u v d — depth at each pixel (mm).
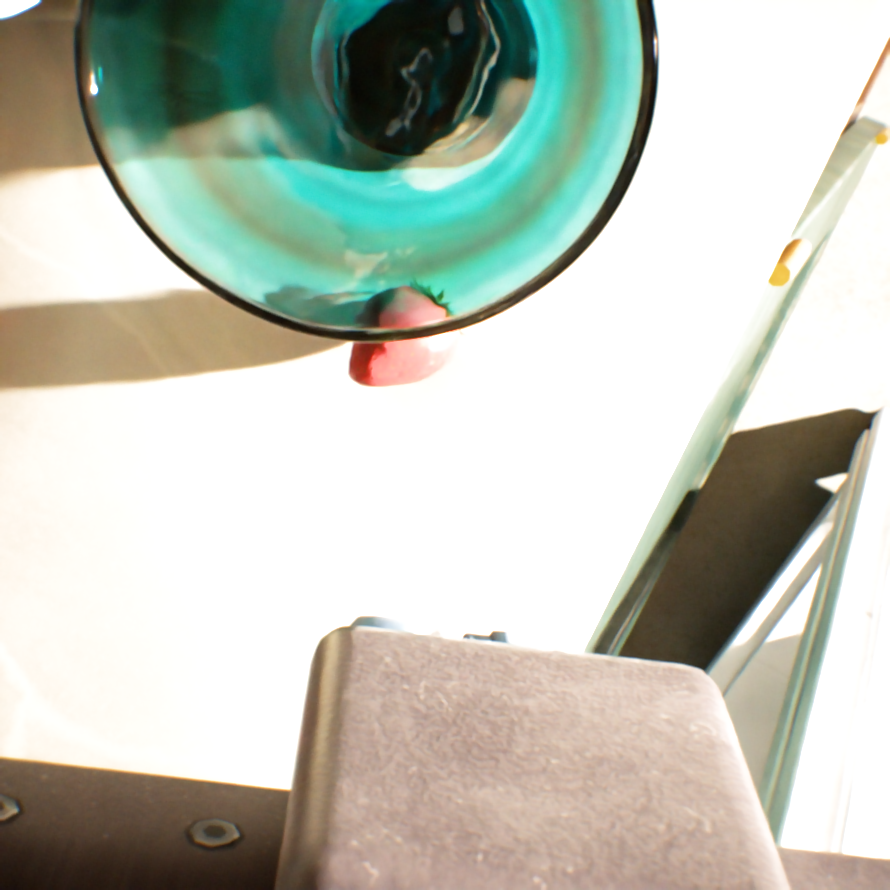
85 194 429
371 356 391
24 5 356
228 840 132
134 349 437
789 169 375
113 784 138
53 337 444
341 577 439
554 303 400
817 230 768
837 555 989
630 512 410
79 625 468
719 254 385
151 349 436
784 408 1324
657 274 391
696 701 122
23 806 133
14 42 422
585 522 414
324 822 100
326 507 434
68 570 464
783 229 381
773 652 1226
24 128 428
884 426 1220
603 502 411
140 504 451
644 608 1409
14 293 443
